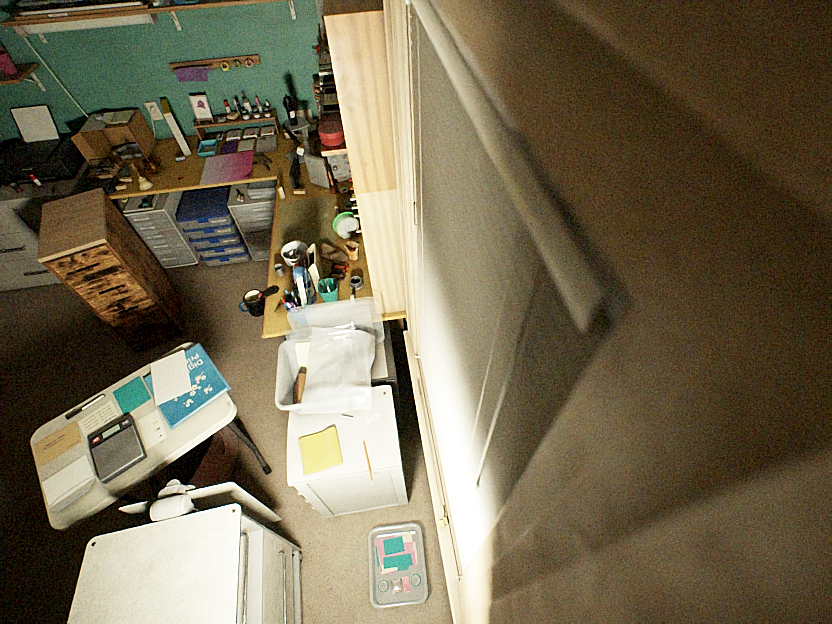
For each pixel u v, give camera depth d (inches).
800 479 3.87
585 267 7.68
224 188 115.76
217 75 102.61
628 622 7.36
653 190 5.29
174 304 109.31
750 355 4.21
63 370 101.09
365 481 63.00
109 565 44.40
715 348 4.65
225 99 107.22
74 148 102.70
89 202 88.14
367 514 77.77
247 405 93.11
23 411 94.43
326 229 85.28
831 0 2.98
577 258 7.90
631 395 6.63
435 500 53.11
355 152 44.32
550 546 11.46
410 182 40.49
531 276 13.16
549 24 7.33
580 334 10.60
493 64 10.82
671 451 5.67
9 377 100.44
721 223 4.33
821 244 3.38
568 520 9.85
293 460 60.08
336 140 55.09
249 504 58.54
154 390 64.07
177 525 46.64
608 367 7.36
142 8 83.14
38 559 75.21
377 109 41.08
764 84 3.56
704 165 4.43
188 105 106.98
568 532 9.95
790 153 3.43
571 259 8.06
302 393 61.41
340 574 71.86
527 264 13.47
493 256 17.32
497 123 11.33
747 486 4.51
